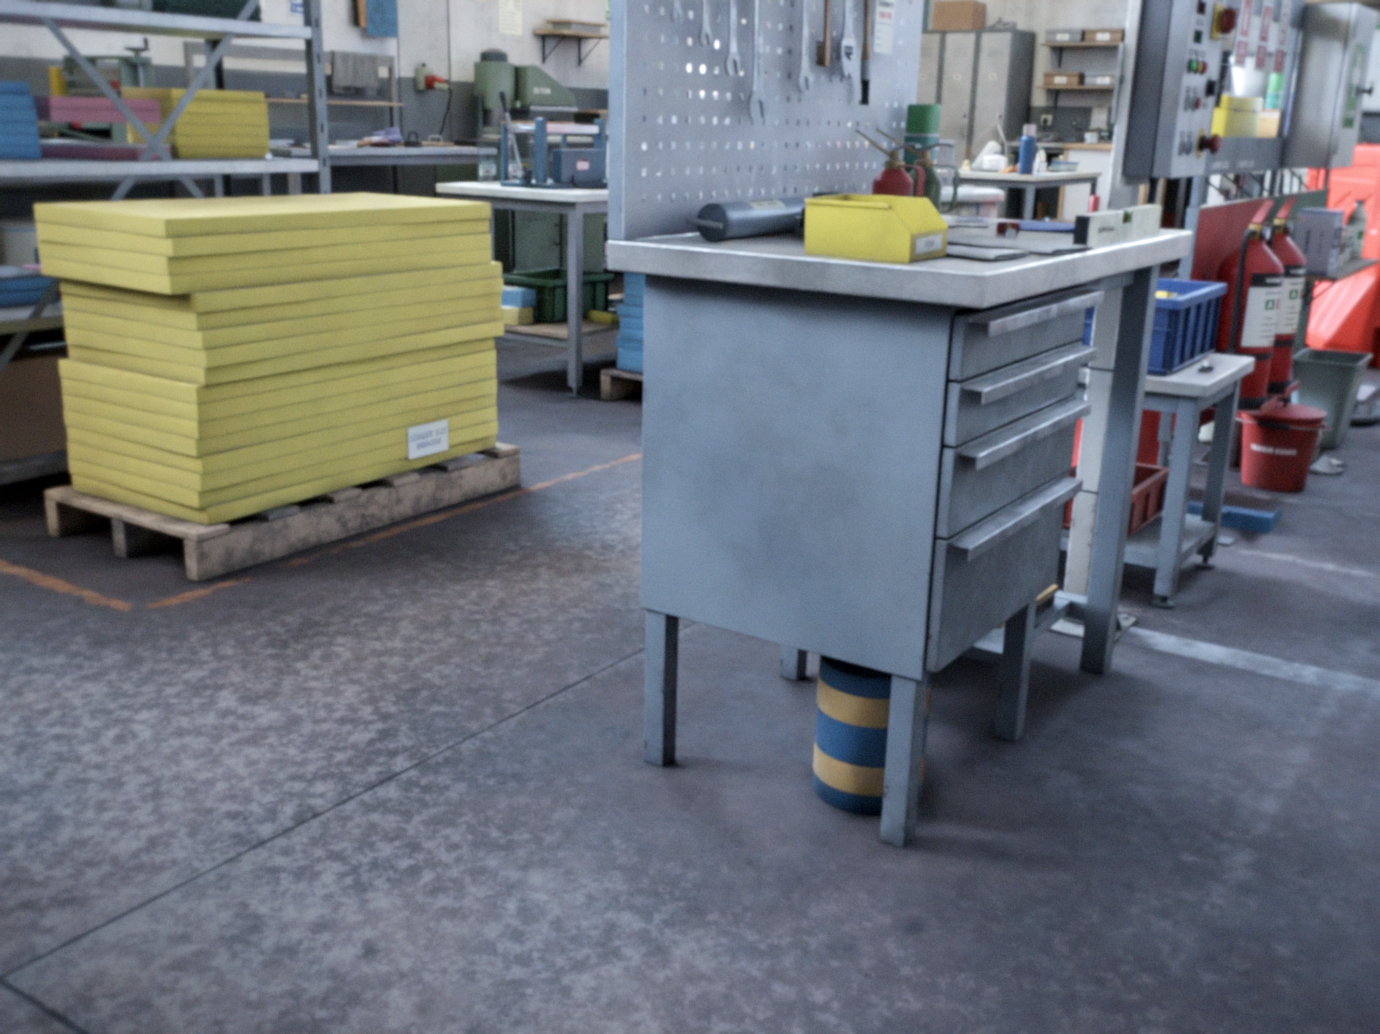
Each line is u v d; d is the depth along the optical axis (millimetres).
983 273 1716
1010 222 2320
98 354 3210
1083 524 2886
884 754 2090
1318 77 4001
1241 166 3708
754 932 1809
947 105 11799
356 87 7294
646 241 2019
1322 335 6377
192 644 2721
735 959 1750
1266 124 4332
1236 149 3631
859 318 1869
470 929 1799
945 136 11869
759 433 2002
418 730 2370
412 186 7797
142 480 3189
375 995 1662
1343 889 1955
